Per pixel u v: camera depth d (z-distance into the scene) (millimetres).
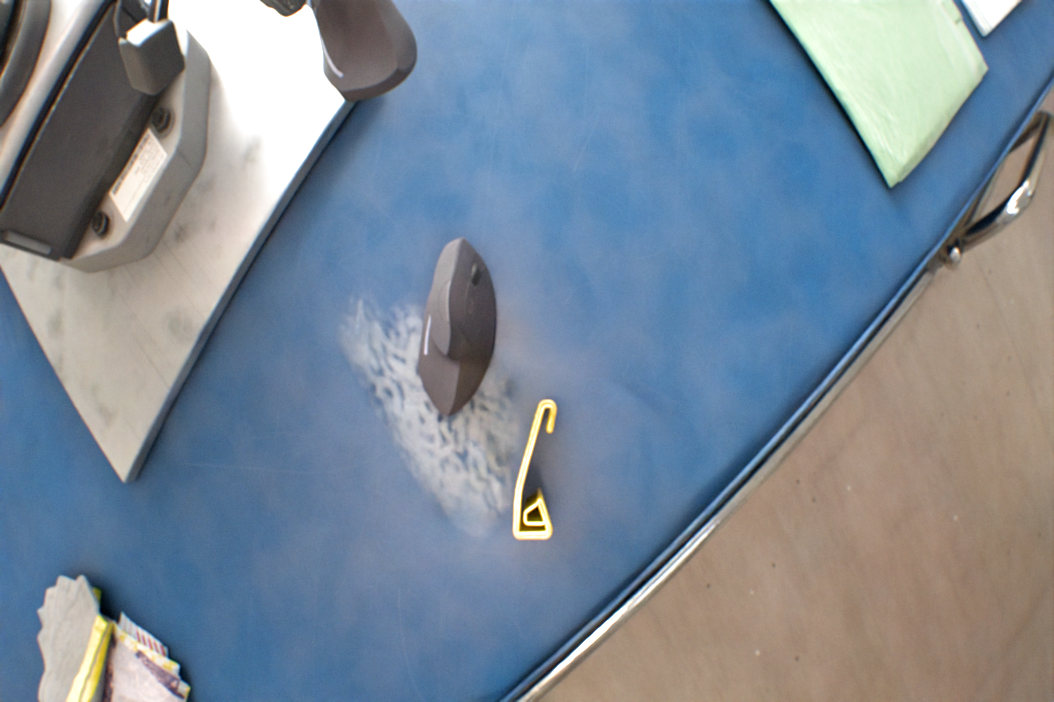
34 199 325
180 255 452
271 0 302
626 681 1165
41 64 282
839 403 1201
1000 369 1208
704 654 1168
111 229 405
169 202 438
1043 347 1212
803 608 1174
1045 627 1166
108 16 309
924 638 1168
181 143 416
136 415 443
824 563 1180
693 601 1175
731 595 1176
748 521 1186
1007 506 1187
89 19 295
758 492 1189
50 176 331
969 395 1204
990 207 1233
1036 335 1214
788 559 1181
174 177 427
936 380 1205
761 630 1171
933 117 475
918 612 1172
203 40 464
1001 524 1184
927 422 1199
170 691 418
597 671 1166
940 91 475
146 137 411
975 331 1213
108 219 403
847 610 1173
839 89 470
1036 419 1201
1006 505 1187
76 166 352
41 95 288
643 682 1164
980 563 1179
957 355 1209
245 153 457
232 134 458
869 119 468
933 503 1188
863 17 476
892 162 468
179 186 440
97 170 376
